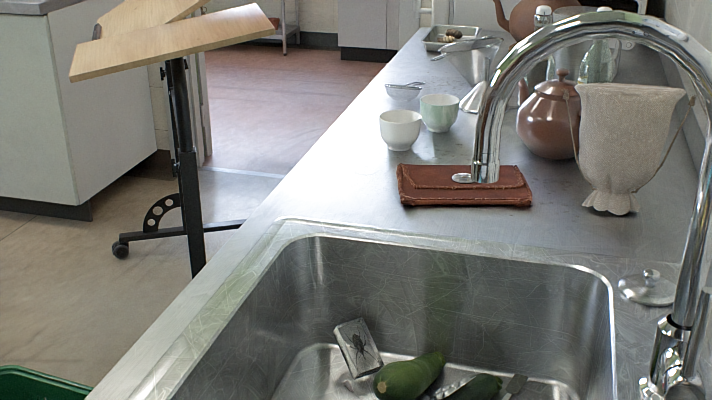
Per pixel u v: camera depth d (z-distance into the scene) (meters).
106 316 2.476
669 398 0.663
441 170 1.222
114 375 0.771
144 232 2.820
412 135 1.303
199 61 3.507
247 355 0.913
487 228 1.061
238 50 5.607
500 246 1.007
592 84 1.046
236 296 0.899
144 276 2.703
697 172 1.227
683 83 1.482
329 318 1.087
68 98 2.852
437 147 1.341
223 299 0.893
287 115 4.282
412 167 1.233
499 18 1.922
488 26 2.184
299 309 1.066
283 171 3.554
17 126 2.897
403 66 1.820
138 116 3.341
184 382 0.765
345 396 1.001
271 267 0.973
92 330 2.406
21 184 3.010
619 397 0.735
